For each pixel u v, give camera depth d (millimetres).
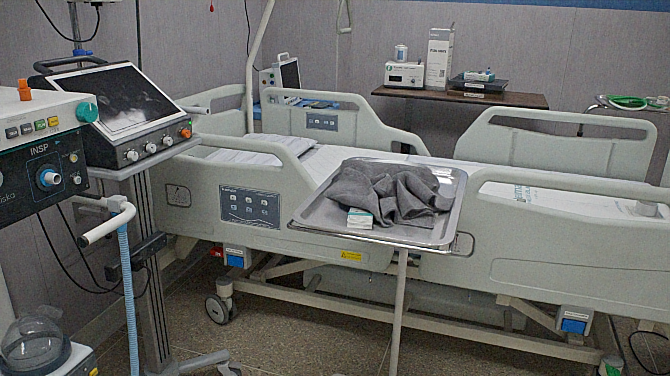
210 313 2210
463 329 1871
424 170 1212
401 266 1542
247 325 2213
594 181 1350
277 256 2342
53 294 1839
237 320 2246
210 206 1795
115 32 1964
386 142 2508
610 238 1381
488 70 2829
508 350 2086
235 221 1785
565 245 1430
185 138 1441
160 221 1899
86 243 965
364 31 3258
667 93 2818
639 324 1488
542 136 2256
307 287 2137
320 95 2531
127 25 2023
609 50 2839
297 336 2150
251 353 2039
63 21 1714
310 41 3101
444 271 1586
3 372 924
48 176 915
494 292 1557
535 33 2936
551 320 1836
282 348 2073
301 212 1034
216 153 2145
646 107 2530
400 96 2841
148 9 2130
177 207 1847
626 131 2962
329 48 3079
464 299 2059
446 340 2144
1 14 1485
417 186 1084
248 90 2548
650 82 2827
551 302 1507
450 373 1952
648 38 2753
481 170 1445
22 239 1676
